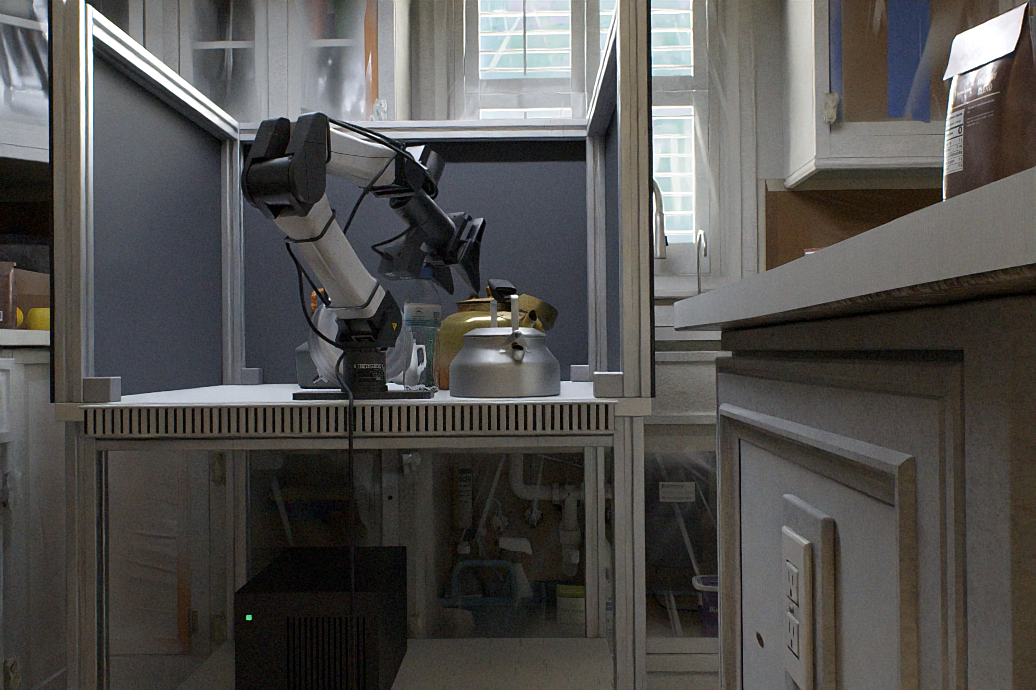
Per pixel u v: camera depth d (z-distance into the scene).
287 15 2.536
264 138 1.239
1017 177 0.308
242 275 2.111
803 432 0.695
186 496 2.246
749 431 0.907
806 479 0.743
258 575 1.736
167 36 2.533
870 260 0.446
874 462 0.542
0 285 1.968
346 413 1.313
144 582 2.248
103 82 1.512
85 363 1.356
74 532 1.353
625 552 1.346
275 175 1.199
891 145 2.481
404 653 1.940
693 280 2.797
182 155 1.856
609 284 2.003
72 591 1.352
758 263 2.807
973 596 0.433
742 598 0.989
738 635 0.997
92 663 1.351
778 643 0.838
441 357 1.674
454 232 1.544
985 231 0.330
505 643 2.021
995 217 0.323
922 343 0.505
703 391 2.185
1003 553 0.404
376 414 1.310
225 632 2.201
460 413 1.310
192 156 1.912
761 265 2.807
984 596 0.422
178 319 1.826
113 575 2.250
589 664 1.880
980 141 0.807
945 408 0.461
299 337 2.123
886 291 0.429
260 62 2.537
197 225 1.937
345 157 1.314
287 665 1.613
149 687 2.234
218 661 1.921
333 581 1.684
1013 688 0.397
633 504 1.346
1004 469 0.402
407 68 2.753
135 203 1.631
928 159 2.476
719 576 1.066
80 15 1.351
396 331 1.391
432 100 2.832
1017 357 0.396
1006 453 0.400
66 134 1.357
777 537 0.837
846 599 0.647
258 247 2.126
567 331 2.117
